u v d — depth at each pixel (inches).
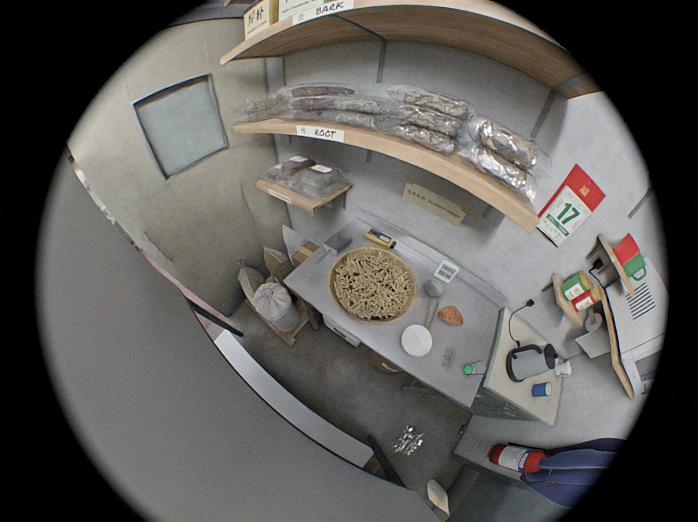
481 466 23.49
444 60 8.66
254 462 7.71
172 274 30.97
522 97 6.85
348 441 34.65
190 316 23.01
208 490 2.96
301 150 34.24
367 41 9.90
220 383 15.15
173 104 11.05
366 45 10.55
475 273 30.74
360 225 39.26
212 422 8.56
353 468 15.37
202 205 30.32
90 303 3.56
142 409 3.84
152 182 16.90
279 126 17.57
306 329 59.39
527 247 19.76
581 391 12.68
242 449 8.25
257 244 54.04
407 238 35.64
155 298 14.83
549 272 18.60
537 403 18.18
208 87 13.78
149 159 13.76
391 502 9.50
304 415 37.63
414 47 8.68
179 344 13.65
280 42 8.72
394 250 35.98
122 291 8.32
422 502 10.40
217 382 14.77
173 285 24.94
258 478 6.30
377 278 31.82
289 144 34.43
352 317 26.26
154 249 23.93
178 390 8.21
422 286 31.84
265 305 40.01
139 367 5.88
